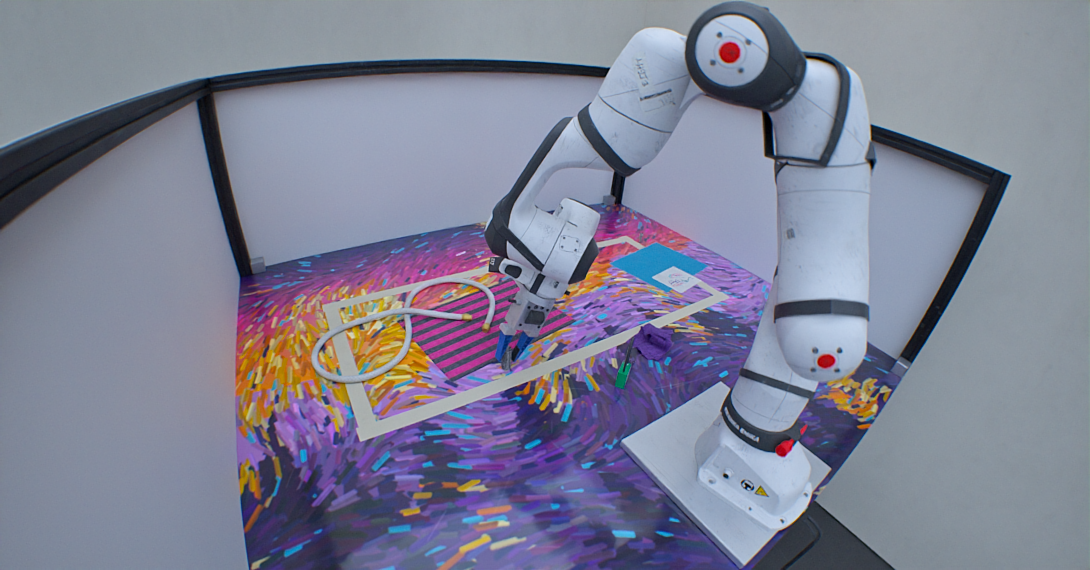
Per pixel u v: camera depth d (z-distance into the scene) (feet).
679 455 2.182
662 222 5.295
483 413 2.440
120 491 0.766
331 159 3.596
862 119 1.125
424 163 4.150
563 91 4.591
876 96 2.991
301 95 3.153
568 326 3.263
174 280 1.683
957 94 2.385
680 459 2.158
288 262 3.791
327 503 1.799
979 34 2.065
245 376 2.445
